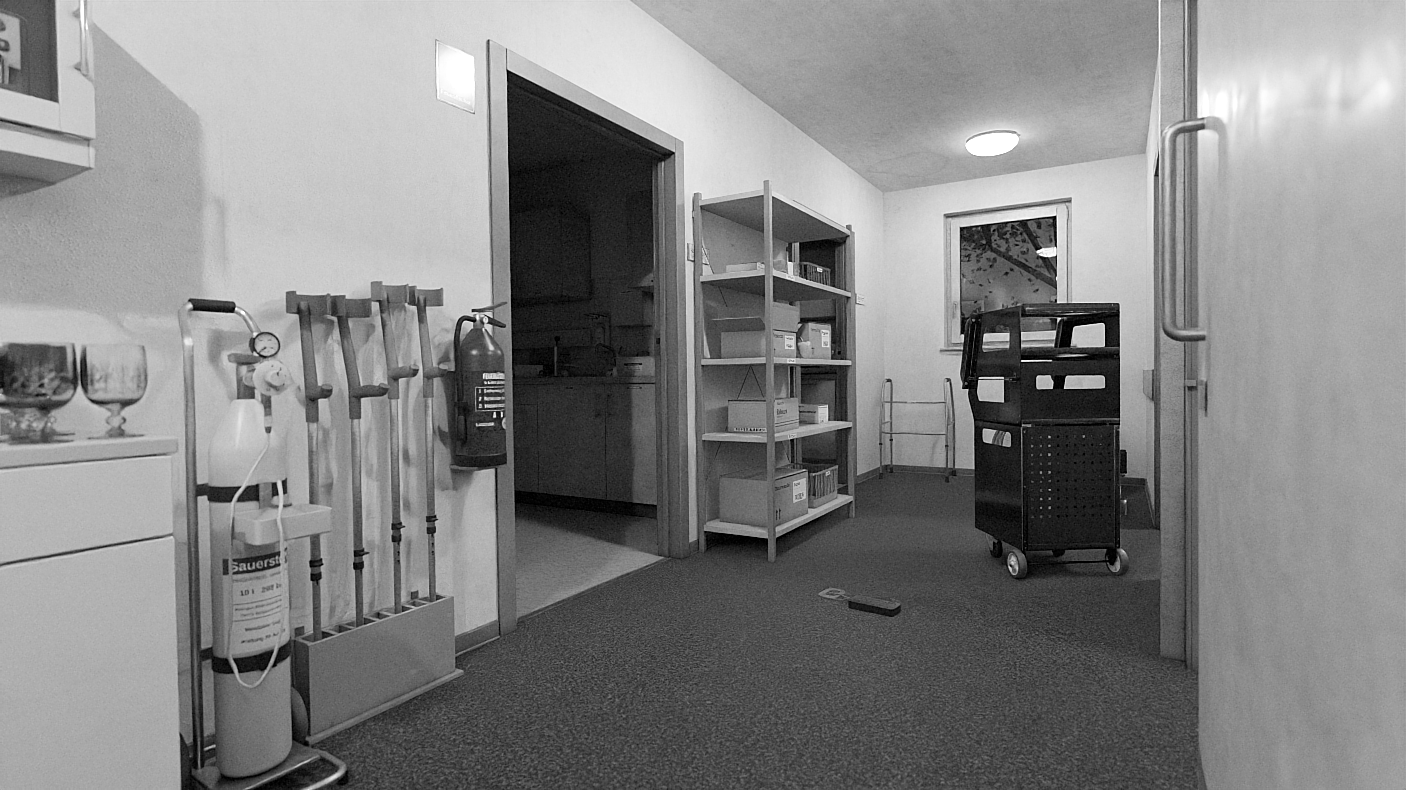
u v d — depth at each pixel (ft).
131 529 3.685
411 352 6.856
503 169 7.840
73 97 4.130
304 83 5.962
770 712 5.958
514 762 5.234
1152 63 12.221
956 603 8.717
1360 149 1.345
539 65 8.344
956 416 19.728
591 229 17.178
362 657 5.965
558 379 15.133
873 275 19.841
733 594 9.200
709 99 11.886
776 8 10.221
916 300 20.241
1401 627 1.158
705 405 11.739
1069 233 18.498
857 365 18.598
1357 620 1.372
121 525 3.648
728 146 12.462
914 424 20.348
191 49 5.234
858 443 18.649
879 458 20.285
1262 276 2.259
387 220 6.636
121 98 4.865
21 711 3.314
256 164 5.627
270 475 4.833
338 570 6.208
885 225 20.666
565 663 7.043
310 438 5.699
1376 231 1.264
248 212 5.574
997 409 10.303
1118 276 17.600
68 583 3.463
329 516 4.697
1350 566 1.412
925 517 13.971
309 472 5.706
